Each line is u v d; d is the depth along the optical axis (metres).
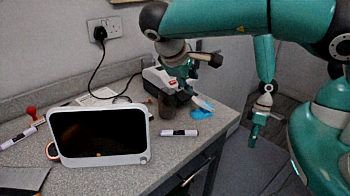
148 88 0.814
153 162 0.541
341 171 0.454
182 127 0.666
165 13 0.311
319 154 0.514
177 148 0.587
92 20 0.727
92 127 0.456
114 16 0.791
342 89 0.587
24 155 0.527
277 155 1.742
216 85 1.244
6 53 0.571
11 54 0.584
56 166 0.508
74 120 0.441
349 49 0.212
